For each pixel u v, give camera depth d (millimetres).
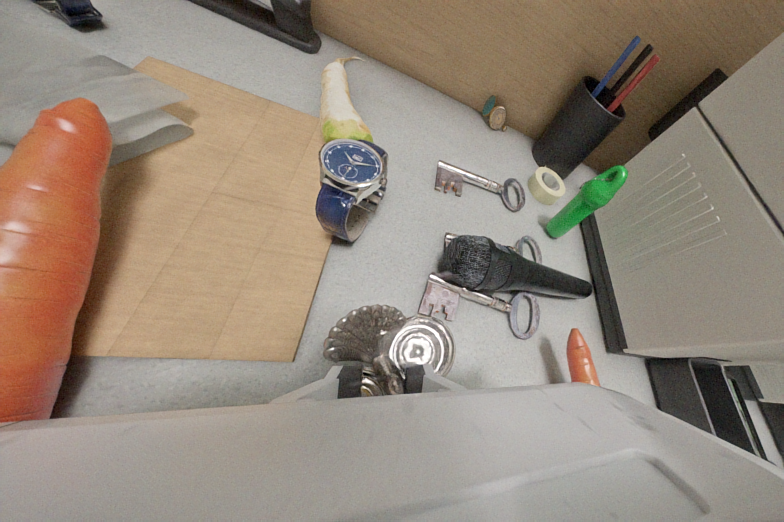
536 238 278
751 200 165
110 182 135
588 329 254
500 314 215
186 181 151
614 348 242
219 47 205
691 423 220
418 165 247
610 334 249
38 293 92
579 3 237
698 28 248
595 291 285
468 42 269
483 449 51
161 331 120
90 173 109
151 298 124
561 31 256
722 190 182
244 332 134
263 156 178
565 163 323
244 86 200
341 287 169
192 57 191
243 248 149
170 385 118
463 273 168
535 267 202
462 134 299
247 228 155
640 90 303
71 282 101
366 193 148
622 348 233
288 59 231
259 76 210
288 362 140
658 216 225
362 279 177
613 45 265
